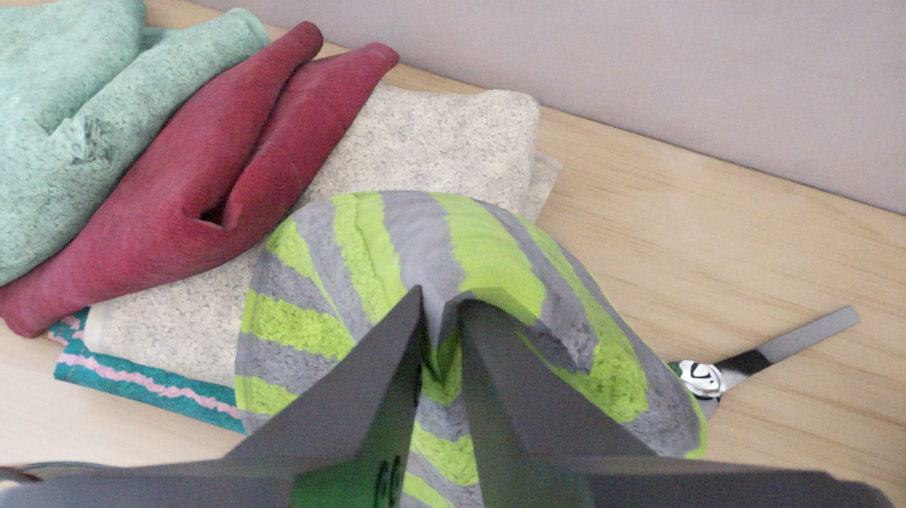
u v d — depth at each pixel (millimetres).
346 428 77
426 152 257
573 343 116
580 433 76
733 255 321
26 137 220
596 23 288
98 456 260
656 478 51
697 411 131
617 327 140
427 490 233
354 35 349
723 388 286
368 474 78
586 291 163
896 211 343
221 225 219
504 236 137
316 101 246
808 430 287
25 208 234
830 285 318
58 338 267
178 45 270
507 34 312
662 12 271
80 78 250
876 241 331
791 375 297
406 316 109
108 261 216
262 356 222
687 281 313
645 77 310
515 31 308
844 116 292
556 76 329
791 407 291
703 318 306
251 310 224
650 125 342
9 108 284
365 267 157
